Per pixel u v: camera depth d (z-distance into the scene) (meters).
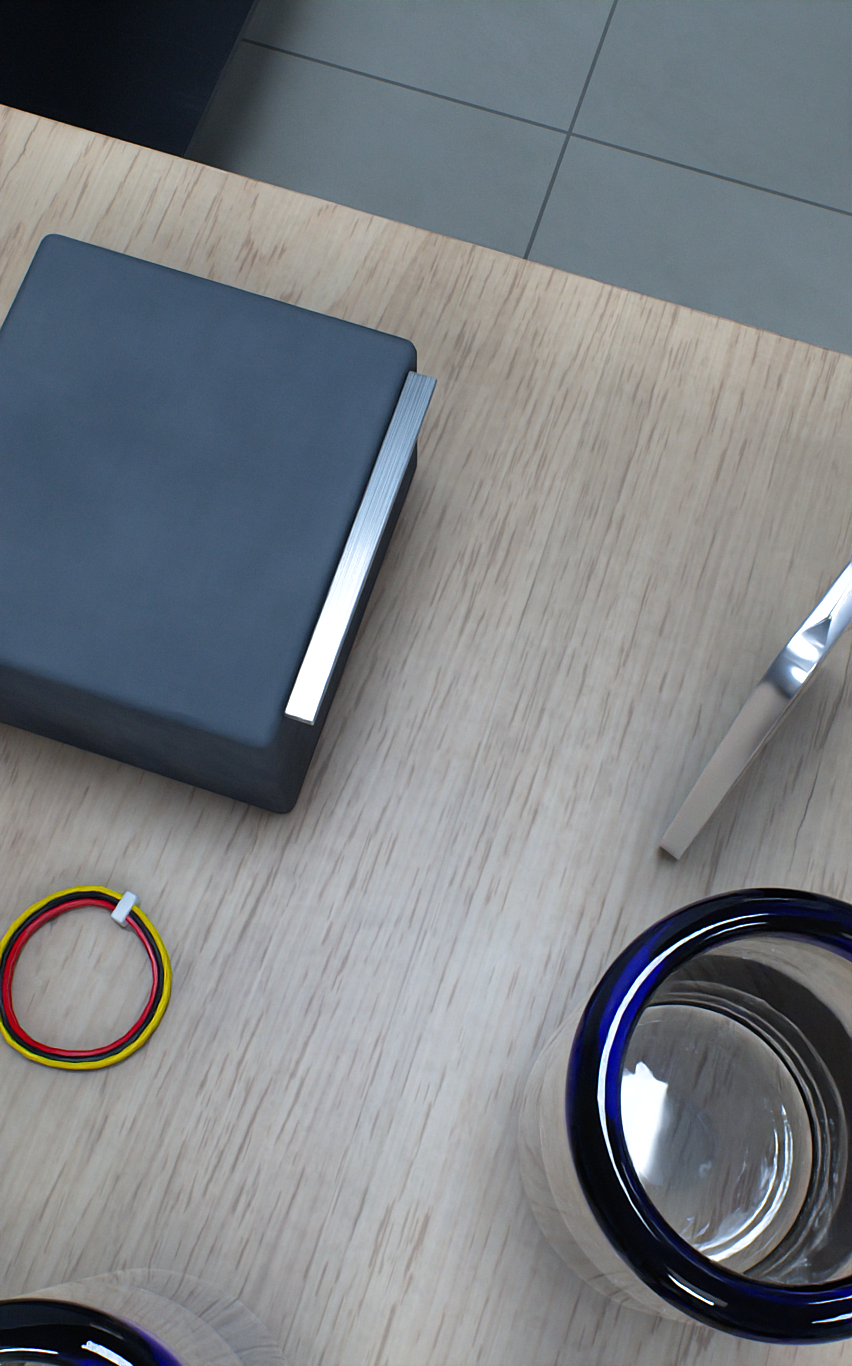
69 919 0.466
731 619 0.498
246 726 0.407
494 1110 0.452
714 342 0.528
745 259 1.403
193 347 0.440
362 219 0.540
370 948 0.465
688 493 0.511
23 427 0.432
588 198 1.420
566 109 1.448
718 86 1.458
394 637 0.495
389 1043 0.457
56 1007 0.459
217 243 0.537
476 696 0.489
